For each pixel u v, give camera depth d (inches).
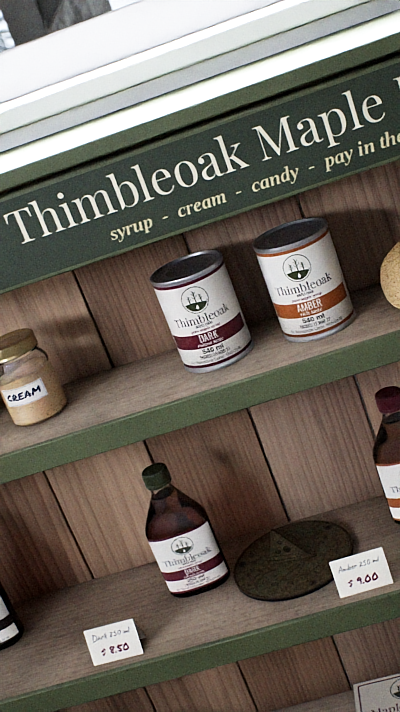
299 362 41.57
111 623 49.68
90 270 47.37
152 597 50.49
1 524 52.79
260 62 42.55
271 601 46.77
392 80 37.97
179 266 45.08
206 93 39.62
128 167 39.37
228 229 46.52
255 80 38.22
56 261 40.88
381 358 41.37
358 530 49.63
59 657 48.61
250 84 37.95
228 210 39.97
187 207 39.95
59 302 48.00
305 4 42.19
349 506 51.82
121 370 48.49
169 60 43.13
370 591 45.06
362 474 51.37
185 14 45.58
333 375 41.69
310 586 46.46
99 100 44.51
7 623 50.41
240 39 42.76
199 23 45.72
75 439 42.99
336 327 43.62
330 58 37.52
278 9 42.34
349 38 39.82
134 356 49.03
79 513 52.47
